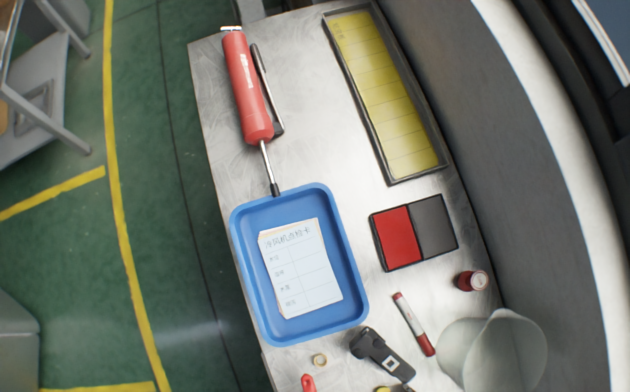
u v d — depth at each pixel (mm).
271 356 629
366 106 734
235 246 652
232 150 729
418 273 660
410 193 698
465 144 653
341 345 631
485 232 669
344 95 752
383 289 655
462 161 689
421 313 641
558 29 395
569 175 390
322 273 656
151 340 1382
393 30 806
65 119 1665
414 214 684
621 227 364
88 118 1657
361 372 617
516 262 569
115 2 1864
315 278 654
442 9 553
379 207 693
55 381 1312
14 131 1355
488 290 645
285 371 621
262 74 750
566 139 402
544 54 435
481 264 659
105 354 1362
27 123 1327
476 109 571
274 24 804
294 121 740
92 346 1370
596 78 363
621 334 333
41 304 1416
